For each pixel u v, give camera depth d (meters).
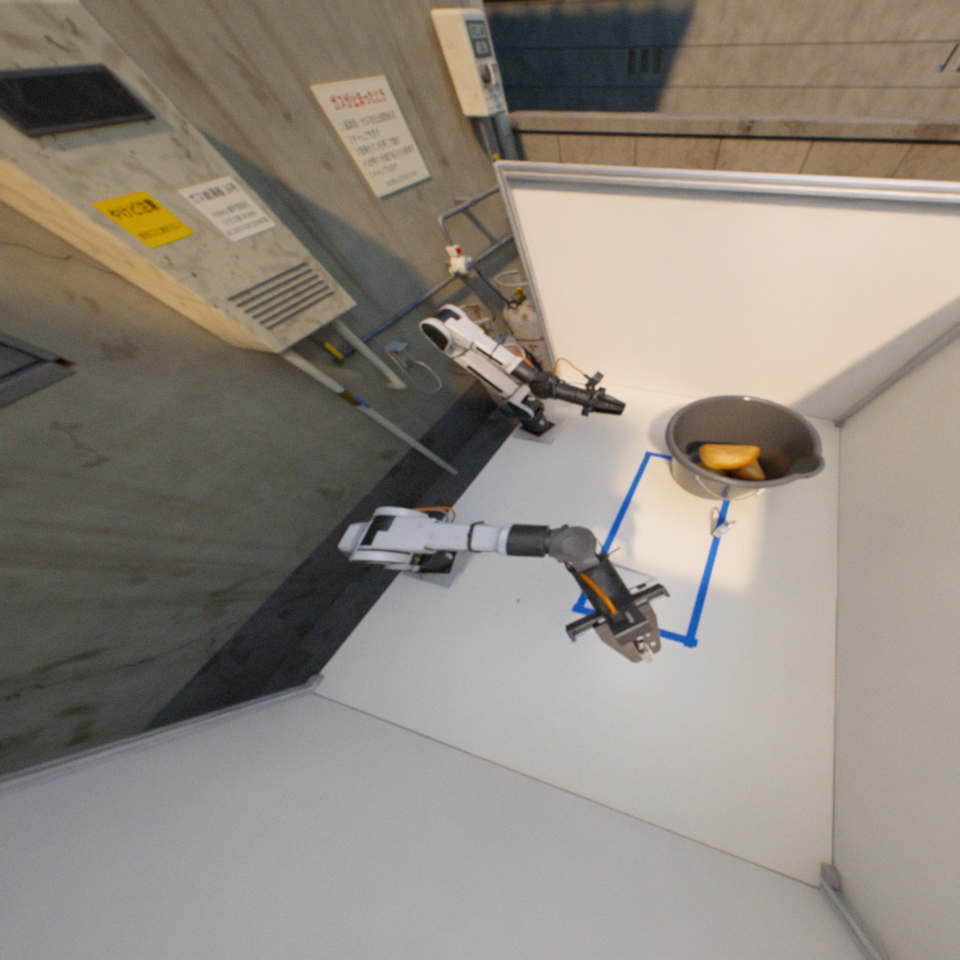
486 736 0.550
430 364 1.407
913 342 0.672
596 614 0.376
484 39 1.025
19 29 0.411
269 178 0.764
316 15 0.747
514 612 0.665
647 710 0.567
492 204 1.434
